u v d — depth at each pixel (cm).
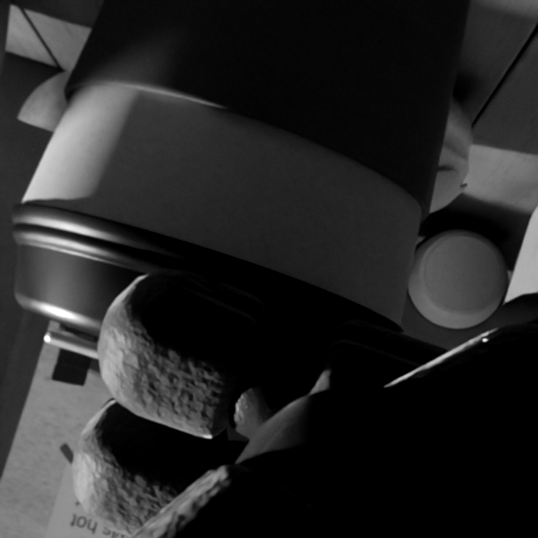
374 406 9.5
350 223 17.3
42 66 50.6
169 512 9.3
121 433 14.1
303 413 9.6
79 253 16.9
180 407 13.3
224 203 16.5
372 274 17.7
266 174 16.6
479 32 31.1
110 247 16.5
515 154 41.7
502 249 59.9
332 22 16.9
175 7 16.9
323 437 9.3
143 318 12.9
